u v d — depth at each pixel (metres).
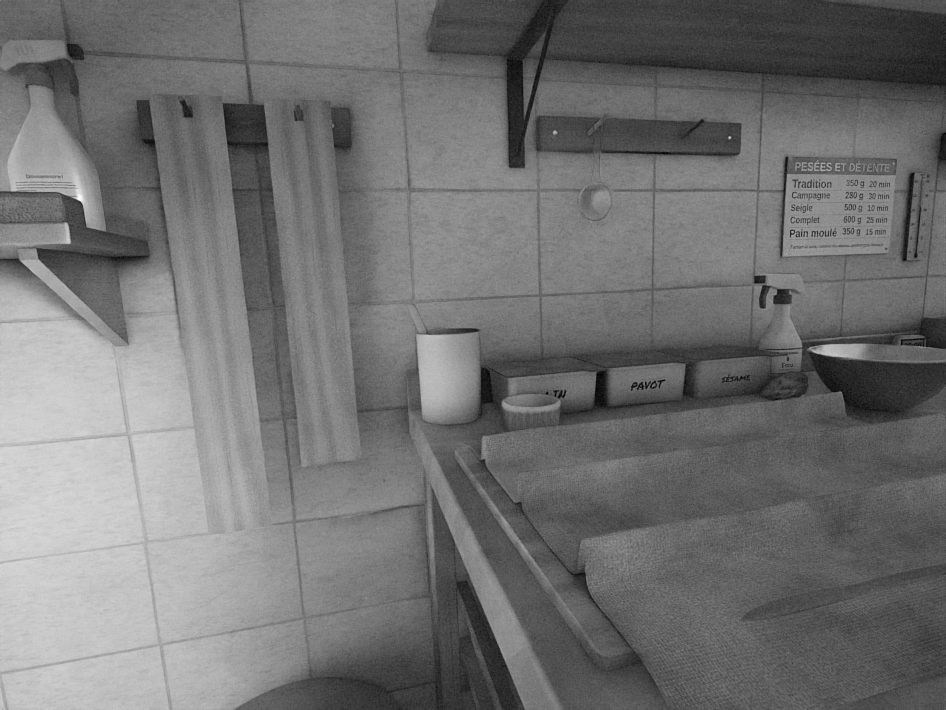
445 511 0.614
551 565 0.398
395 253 0.928
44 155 0.713
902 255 1.209
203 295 0.808
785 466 0.565
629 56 0.940
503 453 0.618
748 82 1.048
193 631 0.940
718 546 0.386
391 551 1.010
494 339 0.997
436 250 0.945
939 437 0.622
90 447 0.855
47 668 0.889
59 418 0.838
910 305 1.238
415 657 1.057
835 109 1.107
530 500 0.491
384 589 1.018
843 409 0.752
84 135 0.791
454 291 0.964
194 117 0.772
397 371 0.960
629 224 1.030
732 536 0.389
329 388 0.875
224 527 0.865
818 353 0.848
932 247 1.228
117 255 0.797
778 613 0.333
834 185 1.127
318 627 0.997
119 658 0.915
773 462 0.562
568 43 0.878
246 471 0.861
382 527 0.998
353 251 0.910
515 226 0.974
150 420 0.871
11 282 0.795
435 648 1.066
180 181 0.779
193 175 0.782
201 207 0.791
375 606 1.019
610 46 0.896
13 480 0.835
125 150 0.805
